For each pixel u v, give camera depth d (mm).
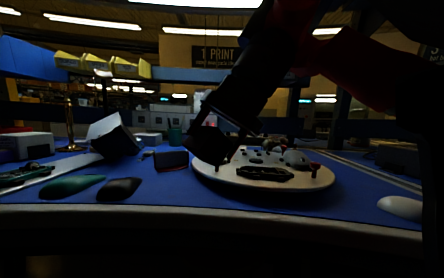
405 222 348
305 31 321
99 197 360
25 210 338
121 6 970
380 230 319
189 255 572
